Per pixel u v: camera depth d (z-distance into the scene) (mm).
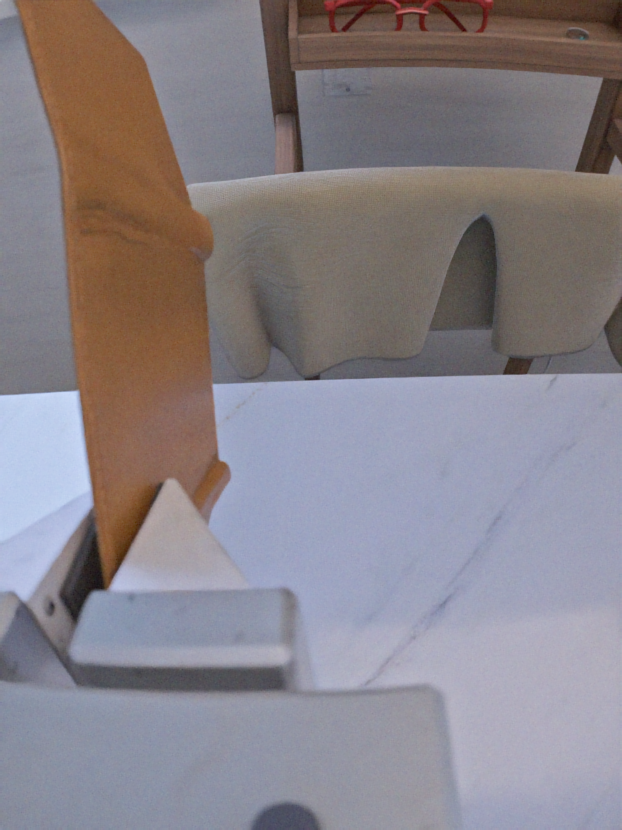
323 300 520
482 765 307
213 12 549
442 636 349
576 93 626
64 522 98
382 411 429
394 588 366
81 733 52
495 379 435
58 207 793
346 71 615
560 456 401
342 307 539
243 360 601
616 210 432
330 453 416
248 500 403
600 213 438
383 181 435
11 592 74
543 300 530
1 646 67
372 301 539
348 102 663
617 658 328
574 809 286
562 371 1201
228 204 447
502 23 429
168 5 537
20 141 681
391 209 448
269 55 450
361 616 359
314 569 376
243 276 522
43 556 88
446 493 395
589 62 380
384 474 405
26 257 880
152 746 50
